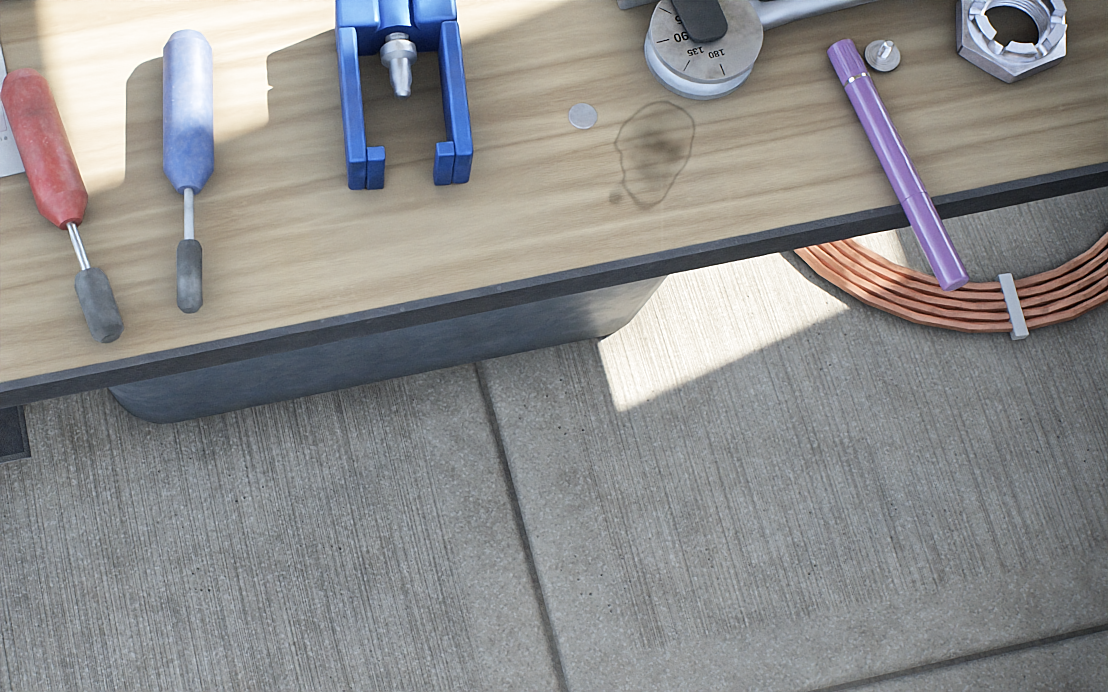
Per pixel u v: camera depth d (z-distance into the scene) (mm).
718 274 1555
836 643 1435
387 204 753
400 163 760
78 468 1482
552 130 767
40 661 1422
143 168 757
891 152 752
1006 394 1516
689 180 759
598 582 1451
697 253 746
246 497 1474
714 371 1521
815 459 1493
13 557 1453
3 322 730
